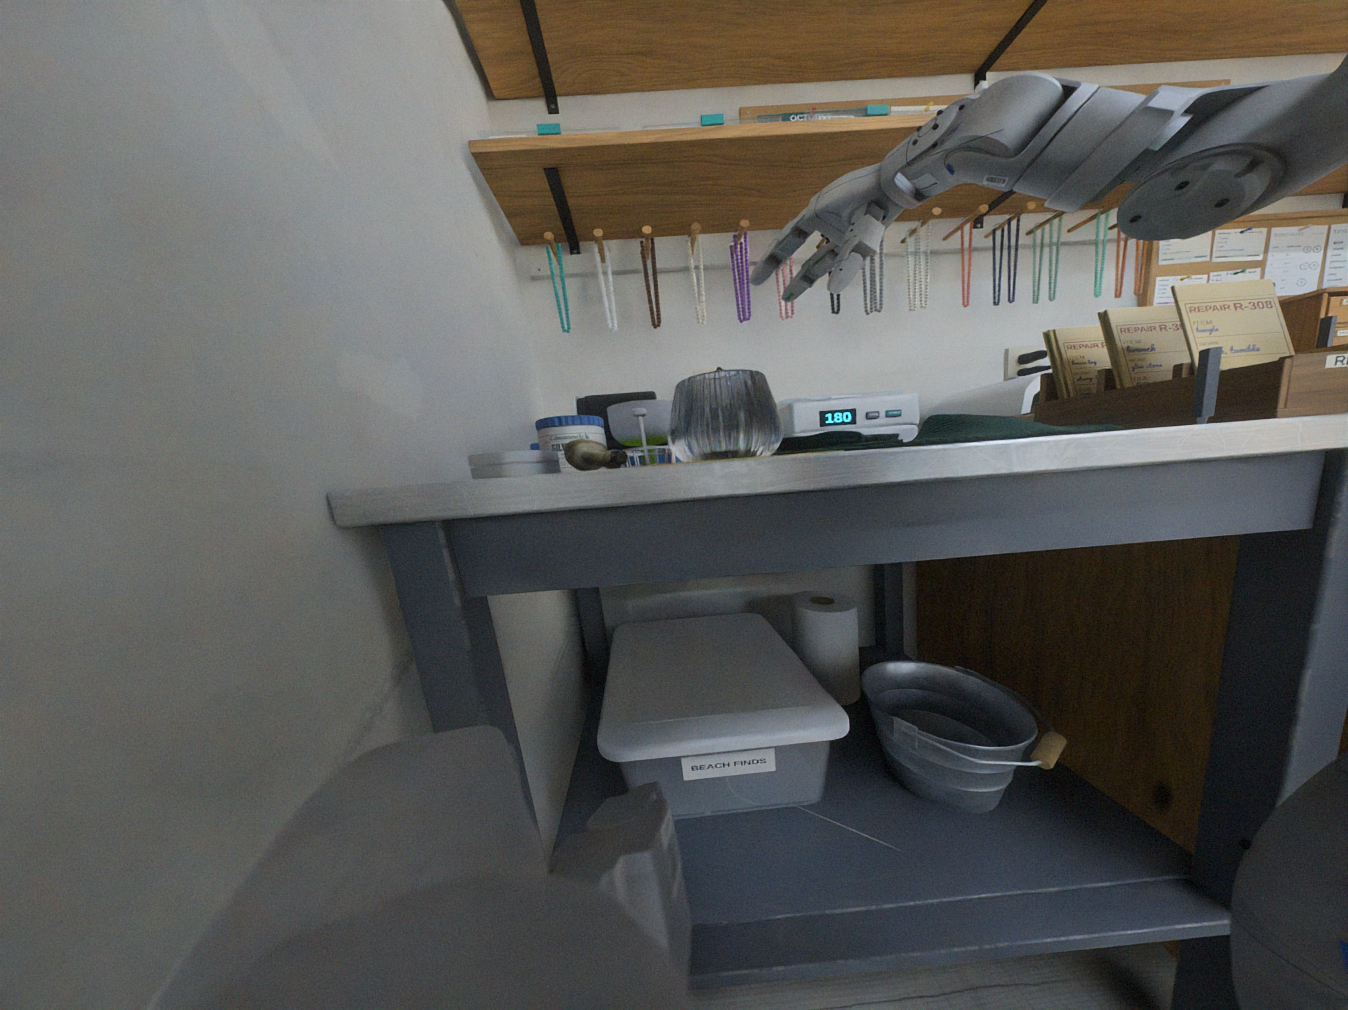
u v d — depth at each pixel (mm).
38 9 126
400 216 326
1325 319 328
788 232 404
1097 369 358
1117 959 441
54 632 112
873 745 532
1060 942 310
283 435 192
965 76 653
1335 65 669
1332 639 261
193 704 142
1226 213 217
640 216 621
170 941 127
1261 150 196
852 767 497
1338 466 243
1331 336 328
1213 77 666
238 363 175
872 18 559
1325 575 254
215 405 163
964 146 260
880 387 740
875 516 243
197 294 162
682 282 695
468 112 535
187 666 142
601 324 703
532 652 498
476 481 210
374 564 242
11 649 104
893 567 746
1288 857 153
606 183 546
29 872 102
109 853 117
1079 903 332
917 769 433
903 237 680
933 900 343
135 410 137
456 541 237
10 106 117
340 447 227
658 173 535
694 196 585
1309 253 713
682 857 398
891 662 547
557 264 669
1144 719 437
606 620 806
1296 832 153
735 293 663
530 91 626
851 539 245
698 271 693
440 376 357
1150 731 433
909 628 833
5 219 113
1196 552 376
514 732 290
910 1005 417
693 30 556
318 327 223
